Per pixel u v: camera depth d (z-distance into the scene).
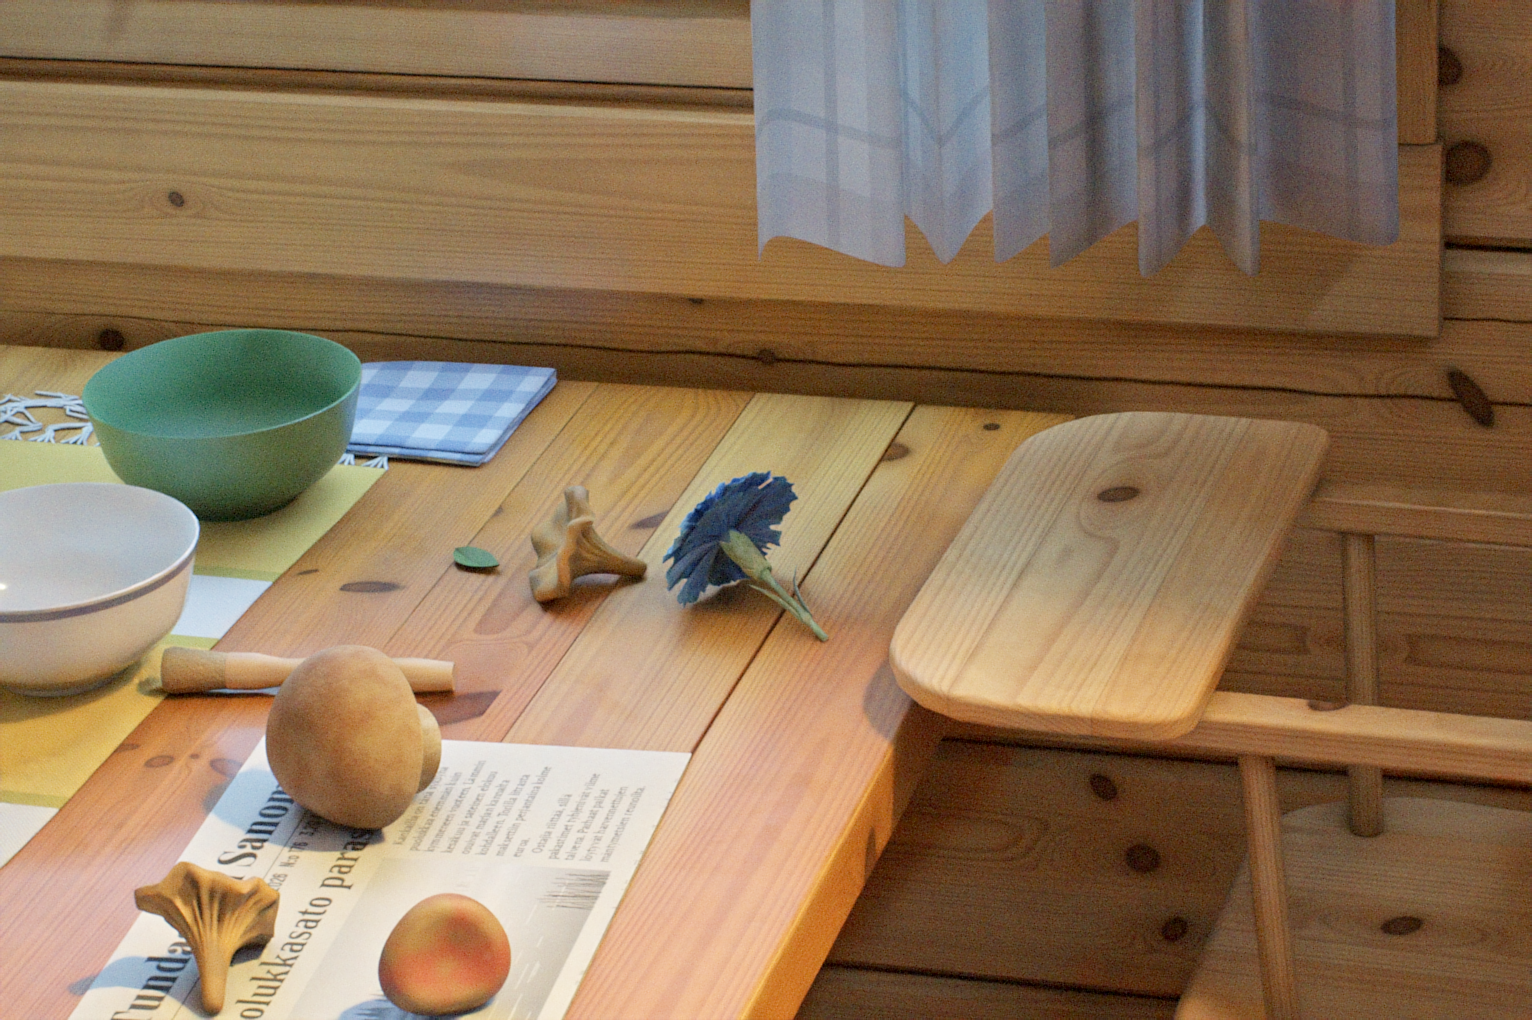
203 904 1.790
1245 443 2.188
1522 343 2.267
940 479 2.252
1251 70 2.095
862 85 2.148
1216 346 2.317
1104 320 2.311
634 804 1.931
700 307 2.396
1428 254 2.238
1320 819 2.237
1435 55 2.197
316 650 2.101
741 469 2.277
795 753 1.973
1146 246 2.140
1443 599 2.344
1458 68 2.211
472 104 2.362
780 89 2.197
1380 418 2.308
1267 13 2.161
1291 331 2.283
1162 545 2.079
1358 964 2.099
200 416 2.314
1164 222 2.151
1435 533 2.145
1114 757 2.455
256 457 2.192
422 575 2.175
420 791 1.942
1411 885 2.168
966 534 2.103
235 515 2.240
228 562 2.198
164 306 2.495
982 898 2.513
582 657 2.078
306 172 2.407
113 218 2.456
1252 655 2.393
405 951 1.753
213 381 2.316
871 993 2.564
